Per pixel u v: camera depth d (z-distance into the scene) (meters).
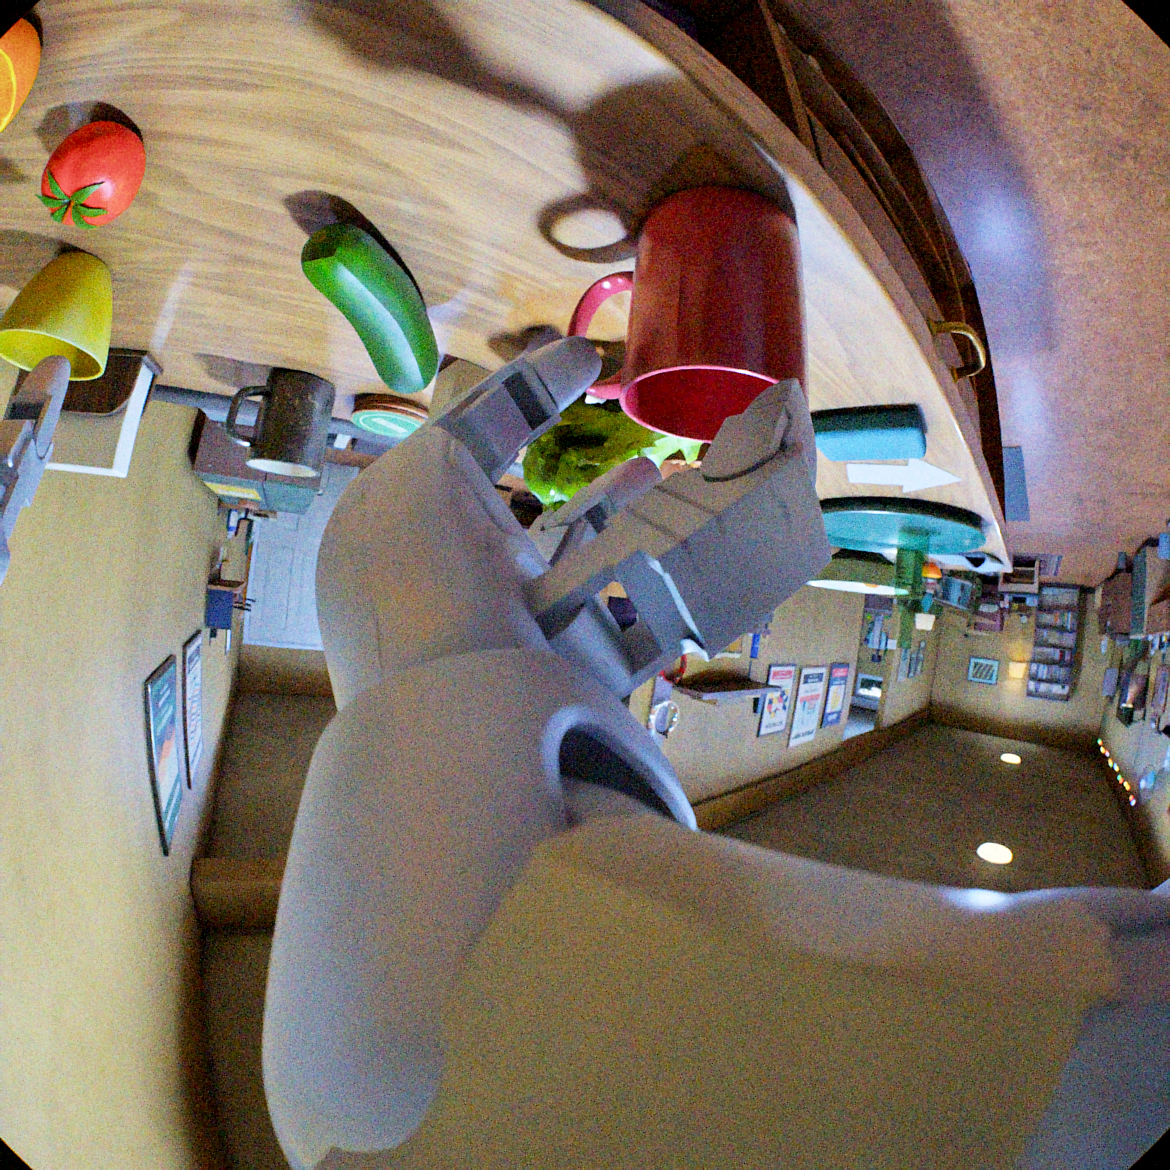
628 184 0.158
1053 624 5.130
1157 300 0.474
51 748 0.369
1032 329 0.971
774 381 0.149
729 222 0.147
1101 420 1.203
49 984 0.163
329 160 0.136
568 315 0.277
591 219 0.185
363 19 0.065
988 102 0.342
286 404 0.374
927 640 6.245
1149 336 0.617
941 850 2.421
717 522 0.074
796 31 0.356
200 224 0.157
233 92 0.080
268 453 0.370
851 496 0.579
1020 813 2.788
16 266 0.108
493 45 0.086
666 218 0.160
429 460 0.089
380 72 0.093
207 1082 0.508
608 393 0.212
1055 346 0.979
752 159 0.130
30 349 0.150
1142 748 2.175
